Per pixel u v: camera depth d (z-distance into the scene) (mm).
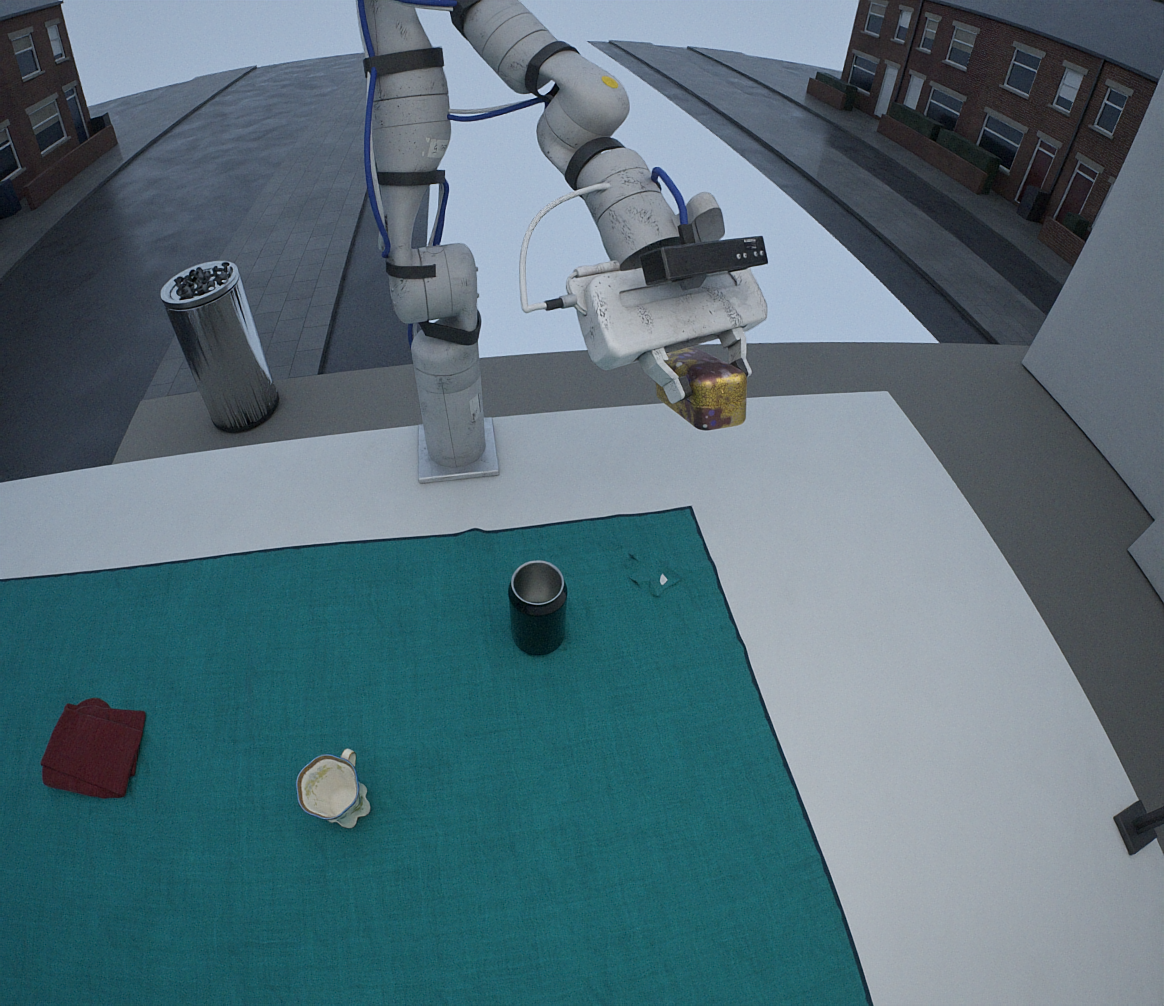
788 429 1030
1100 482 2388
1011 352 3090
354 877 529
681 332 509
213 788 564
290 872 522
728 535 864
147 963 427
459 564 799
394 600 754
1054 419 2686
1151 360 2154
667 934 516
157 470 871
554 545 831
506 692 685
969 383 2801
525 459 937
